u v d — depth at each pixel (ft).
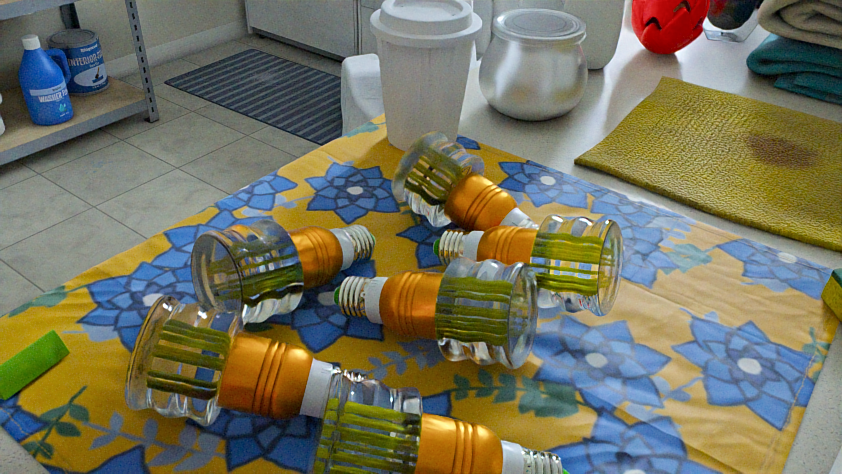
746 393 1.283
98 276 1.492
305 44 10.345
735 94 2.350
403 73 1.819
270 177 1.841
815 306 1.488
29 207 6.954
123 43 9.422
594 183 1.882
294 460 1.136
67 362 1.294
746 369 1.333
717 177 1.904
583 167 1.951
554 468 1.037
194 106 8.917
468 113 2.209
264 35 10.854
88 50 8.087
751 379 1.312
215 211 1.702
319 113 8.832
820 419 1.242
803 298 1.508
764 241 1.685
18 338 1.339
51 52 7.546
